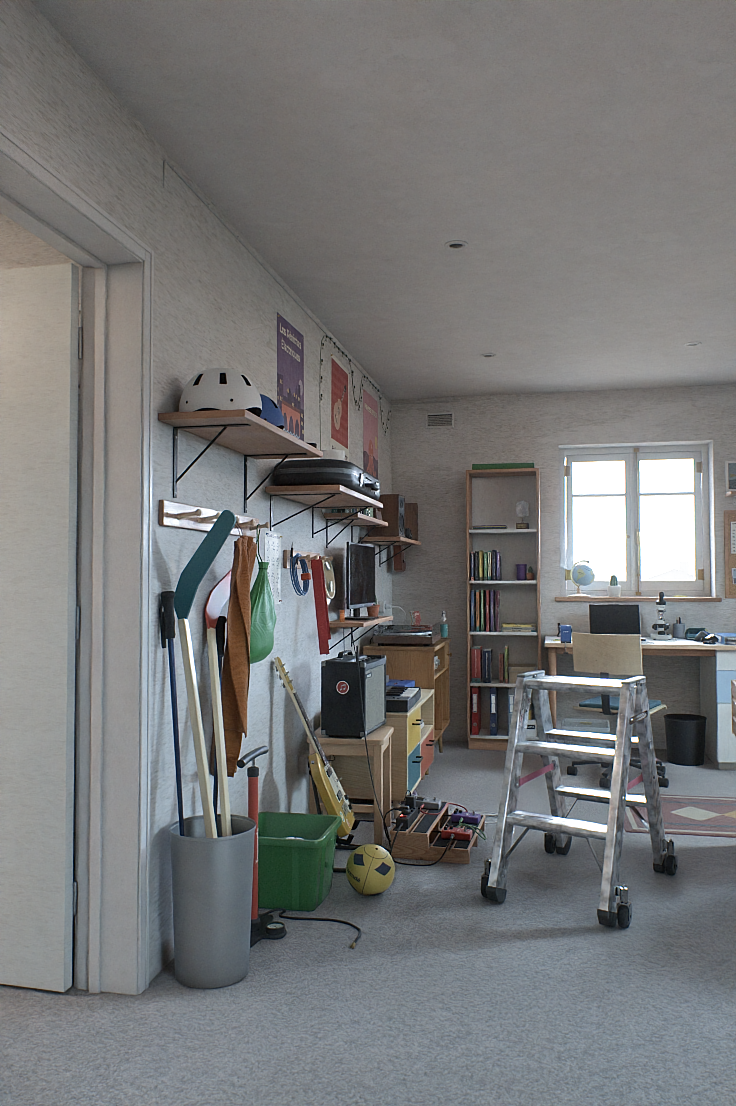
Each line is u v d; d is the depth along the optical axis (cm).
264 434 277.5
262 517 343.5
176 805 262.9
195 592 257.5
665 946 267.4
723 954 261.7
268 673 348.9
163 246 257.8
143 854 239.8
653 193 289.5
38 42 195.5
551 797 348.3
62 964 236.4
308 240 329.2
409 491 618.4
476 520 604.3
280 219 309.9
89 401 246.0
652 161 267.3
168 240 261.2
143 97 231.2
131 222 238.2
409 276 368.7
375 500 403.5
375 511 494.6
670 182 281.5
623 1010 227.9
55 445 242.5
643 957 259.7
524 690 324.1
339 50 210.7
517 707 321.0
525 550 596.5
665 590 595.5
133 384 243.3
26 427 245.0
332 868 317.7
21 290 247.0
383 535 509.0
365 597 463.7
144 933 239.9
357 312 418.6
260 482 341.6
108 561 243.0
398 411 622.1
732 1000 233.2
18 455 245.4
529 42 207.7
